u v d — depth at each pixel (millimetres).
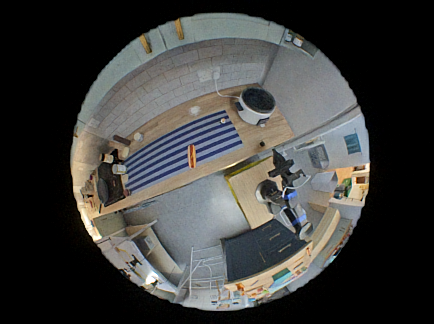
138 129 603
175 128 597
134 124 553
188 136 587
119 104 323
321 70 154
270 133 592
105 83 66
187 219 1354
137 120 540
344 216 735
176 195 1409
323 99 260
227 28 81
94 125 256
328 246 555
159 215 1352
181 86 485
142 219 1326
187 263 1199
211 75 460
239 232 1322
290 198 351
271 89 601
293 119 560
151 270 512
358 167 1120
